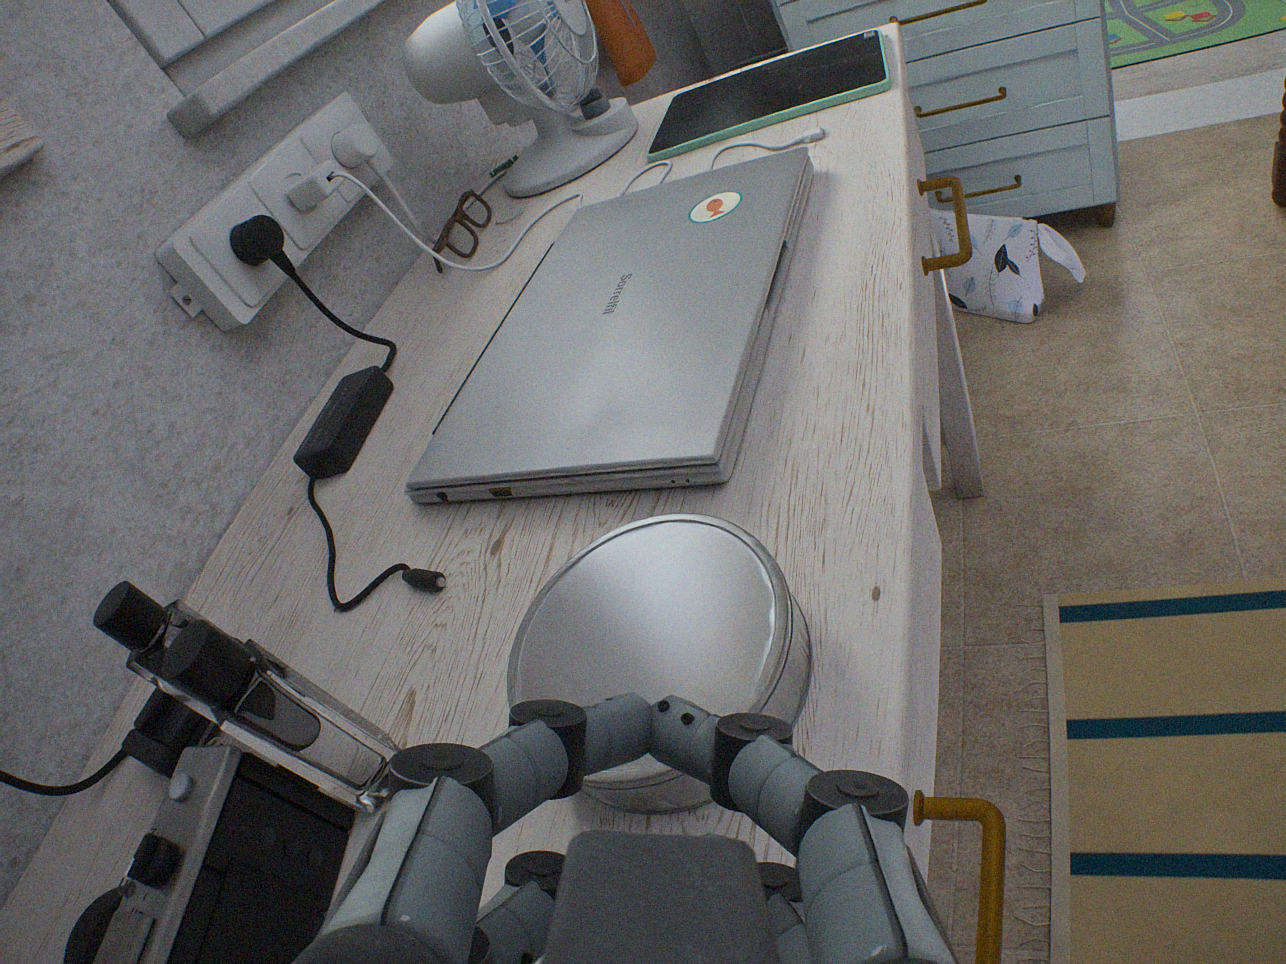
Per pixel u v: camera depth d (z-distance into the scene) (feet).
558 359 1.533
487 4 2.008
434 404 1.822
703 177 1.849
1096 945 2.298
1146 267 4.374
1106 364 4.032
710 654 0.863
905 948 0.246
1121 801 2.583
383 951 0.227
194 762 0.908
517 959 0.419
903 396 1.155
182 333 1.852
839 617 0.947
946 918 2.619
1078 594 3.236
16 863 1.331
